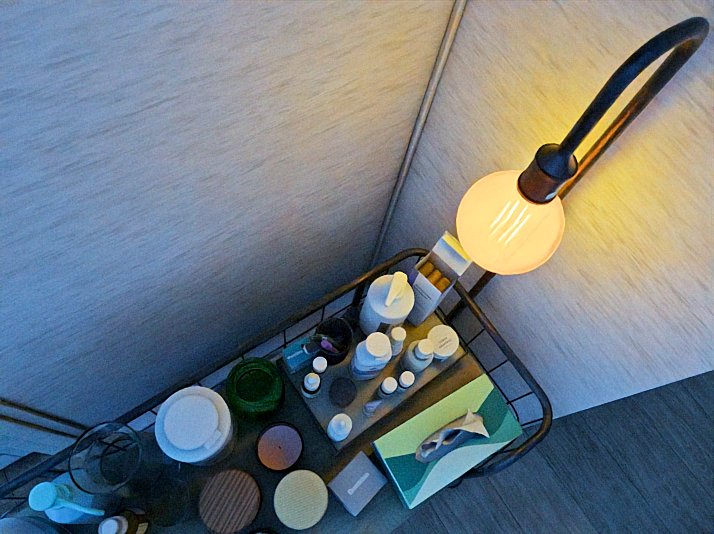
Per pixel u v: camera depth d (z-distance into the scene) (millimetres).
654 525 1597
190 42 526
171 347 1174
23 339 800
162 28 494
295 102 702
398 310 847
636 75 409
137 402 1354
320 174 907
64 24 438
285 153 790
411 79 821
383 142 943
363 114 826
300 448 886
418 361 881
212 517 784
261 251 1028
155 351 1140
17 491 1437
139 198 681
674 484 1656
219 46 551
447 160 940
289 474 824
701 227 573
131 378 1190
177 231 797
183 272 916
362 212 1162
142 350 1095
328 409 903
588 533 1565
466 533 1526
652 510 1614
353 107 793
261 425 936
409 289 867
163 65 530
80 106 514
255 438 926
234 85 611
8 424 970
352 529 884
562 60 626
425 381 944
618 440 1693
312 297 1471
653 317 694
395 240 1310
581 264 766
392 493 915
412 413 976
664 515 1612
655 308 684
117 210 676
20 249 632
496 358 1140
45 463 754
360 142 894
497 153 811
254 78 620
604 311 771
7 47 427
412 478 841
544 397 882
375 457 936
